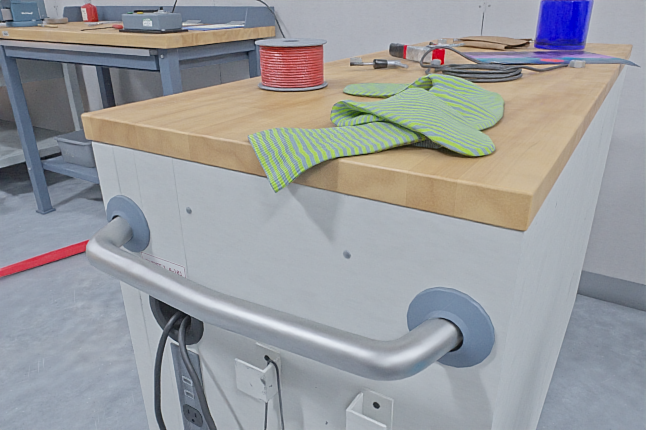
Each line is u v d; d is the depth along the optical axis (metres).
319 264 0.457
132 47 1.802
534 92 0.661
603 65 0.894
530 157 0.402
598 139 0.859
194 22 2.253
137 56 1.818
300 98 0.638
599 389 1.413
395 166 0.384
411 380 0.447
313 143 0.419
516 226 0.345
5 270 1.993
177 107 0.594
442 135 0.402
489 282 0.373
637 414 1.329
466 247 0.373
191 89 2.542
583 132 0.558
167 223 0.555
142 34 1.720
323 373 0.505
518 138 0.454
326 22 2.019
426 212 0.380
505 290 0.368
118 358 1.553
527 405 0.722
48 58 2.107
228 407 0.620
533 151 0.417
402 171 0.377
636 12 1.480
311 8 2.033
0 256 2.172
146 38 1.711
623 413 1.332
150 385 0.706
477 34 1.734
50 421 1.326
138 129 0.522
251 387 0.528
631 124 1.585
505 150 0.420
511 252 0.356
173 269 0.579
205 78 2.466
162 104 0.611
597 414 1.330
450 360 0.408
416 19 1.826
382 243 0.412
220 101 0.625
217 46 1.935
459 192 0.359
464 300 0.384
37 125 3.422
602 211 1.719
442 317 0.391
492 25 1.699
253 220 0.482
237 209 0.489
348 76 0.803
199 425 0.663
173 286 0.457
